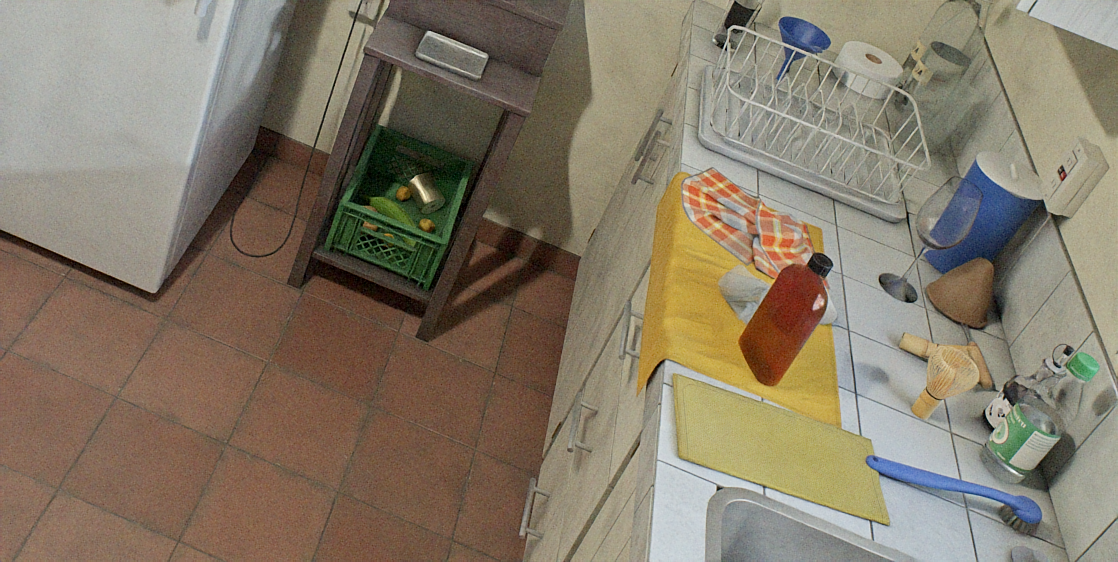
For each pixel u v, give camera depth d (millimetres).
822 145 2230
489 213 3260
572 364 2688
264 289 2912
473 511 2556
